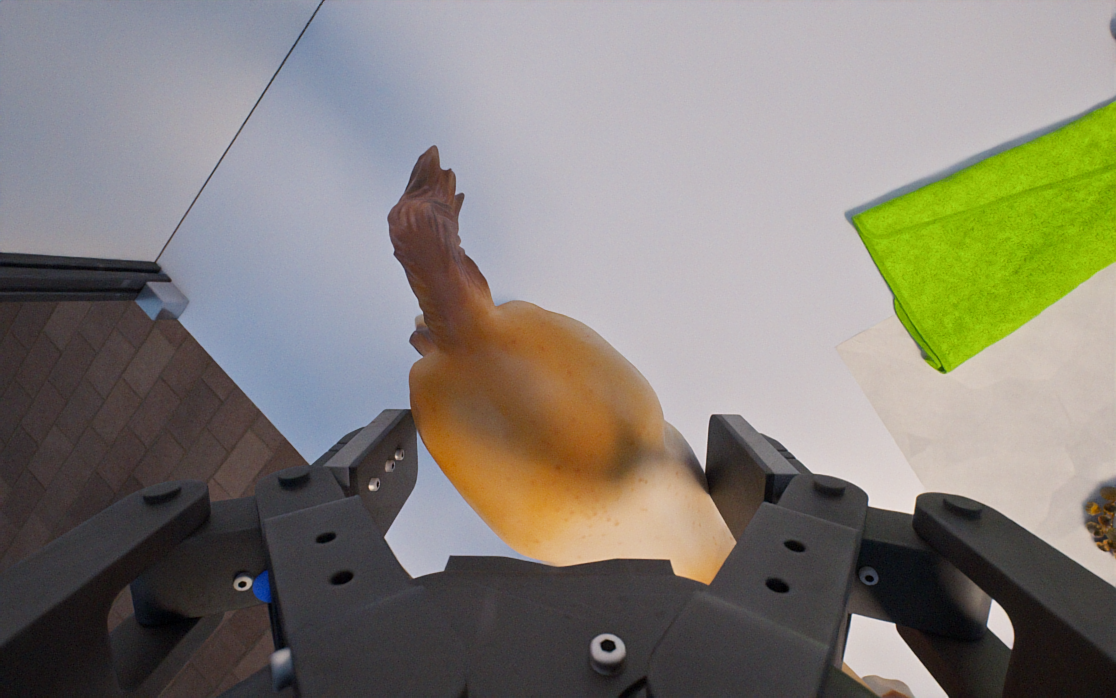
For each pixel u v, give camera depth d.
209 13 0.388
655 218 0.399
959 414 0.361
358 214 0.460
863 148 0.361
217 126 0.462
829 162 0.367
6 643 0.051
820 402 0.383
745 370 0.393
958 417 0.362
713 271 0.392
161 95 0.406
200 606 0.080
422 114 0.437
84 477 1.546
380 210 0.454
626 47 0.392
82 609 0.060
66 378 1.525
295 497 0.080
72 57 0.345
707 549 0.118
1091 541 0.350
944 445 0.365
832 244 0.371
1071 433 0.347
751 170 0.379
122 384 1.475
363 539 0.061
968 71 0.342
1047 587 0.061
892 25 0.350
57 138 0.373
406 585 0.053
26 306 1.537
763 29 0.369
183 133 0.442
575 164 0.410
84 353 1.499
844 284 0.372
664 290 0.402
